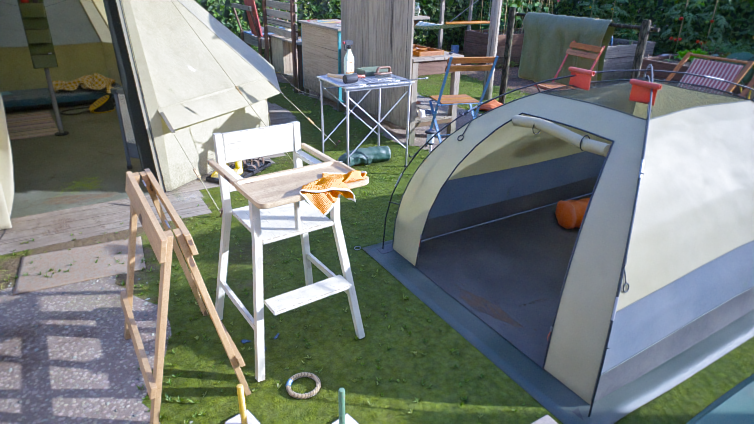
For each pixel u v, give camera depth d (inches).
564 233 126.67
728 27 301.05
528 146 121.86
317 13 353.18
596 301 73.94
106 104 219.51
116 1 120.92
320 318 93.95
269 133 82.51
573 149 133.95
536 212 137.49
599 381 74.60
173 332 89.24
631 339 76.22
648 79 99.18
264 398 76.09
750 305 97.97
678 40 325.95
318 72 240.40
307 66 249.58
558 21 215.72
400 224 113.17
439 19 406.58
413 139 189.17
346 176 71.74
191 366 81.78
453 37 420.42
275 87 176.81
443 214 121.27
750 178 92.11
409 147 186.60
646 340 79.03
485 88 173.21
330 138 194.25
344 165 78.08
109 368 80.85
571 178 141.56
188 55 156.70
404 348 87.03
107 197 139.79
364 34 197.08
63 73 247.24
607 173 79.91
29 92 227.93
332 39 221.90
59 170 157.17
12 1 209.15
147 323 91.32
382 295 101.11
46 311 93.64
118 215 130.03
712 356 86.78
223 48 169.86
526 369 82.96
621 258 72.18
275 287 102.43
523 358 85.34
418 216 108.05
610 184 78.45
